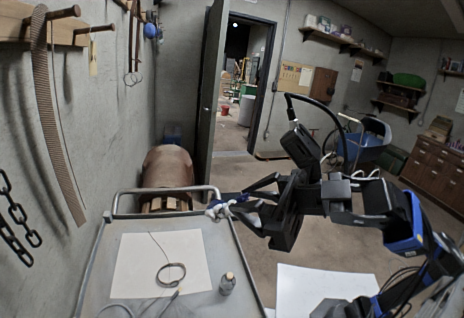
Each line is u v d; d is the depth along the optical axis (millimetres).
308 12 2153
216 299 335
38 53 192
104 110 610
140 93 1245
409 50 2452
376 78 2995
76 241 353
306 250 1219
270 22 2076
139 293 315
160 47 1850
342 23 2353
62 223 310
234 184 1999
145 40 1263
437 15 1349
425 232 139
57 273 242
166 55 1899
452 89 1763
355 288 421
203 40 1950
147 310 281
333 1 2168
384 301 236
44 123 224
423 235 129
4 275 115
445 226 1224
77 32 331
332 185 180
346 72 2705
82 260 358
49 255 237
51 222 271
